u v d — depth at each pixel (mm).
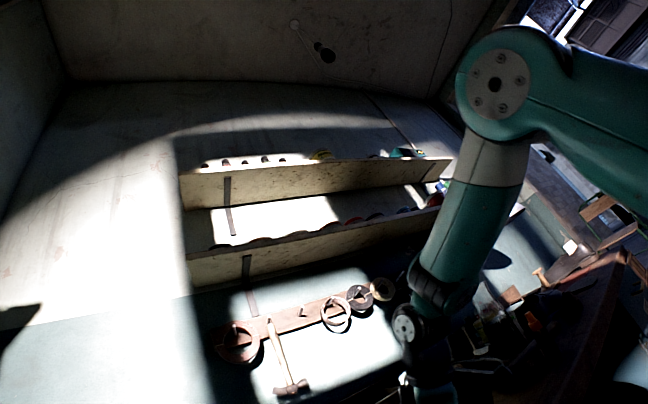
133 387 516
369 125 1757
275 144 1311
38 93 850
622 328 495
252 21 1358
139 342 589
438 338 306
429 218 1092
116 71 1227
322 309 763
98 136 982
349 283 933
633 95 95
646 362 441
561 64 124
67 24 928
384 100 2174
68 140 911
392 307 917
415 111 2259
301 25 1495
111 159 931
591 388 464
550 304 569
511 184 194
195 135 1179
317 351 740
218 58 1463
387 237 1053
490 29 1856
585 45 4401
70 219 719
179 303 699
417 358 291
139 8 1040
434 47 2007
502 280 1191
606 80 105
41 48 848
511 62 144
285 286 852
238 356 598
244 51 1498
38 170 776
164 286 713
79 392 461
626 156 101
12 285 532
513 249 1400
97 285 635
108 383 499
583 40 4420
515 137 162
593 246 2183
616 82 101
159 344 606
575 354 334
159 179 954
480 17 1866
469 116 191
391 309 910
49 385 443
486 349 581
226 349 663
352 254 1021
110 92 1199
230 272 745
